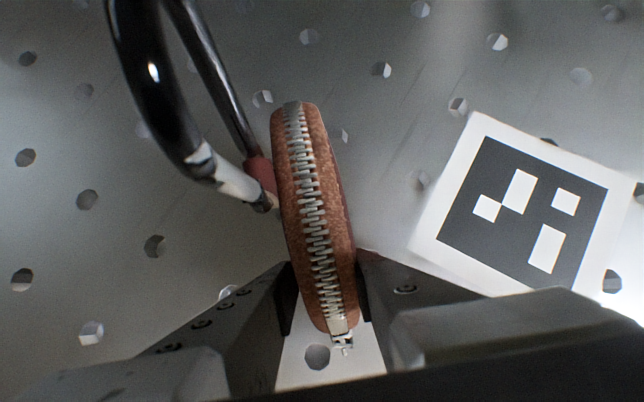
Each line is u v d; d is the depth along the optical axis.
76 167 0.188
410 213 0.170
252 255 0.169
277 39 0.205
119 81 0.203
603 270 0.157
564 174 0.171
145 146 0.189
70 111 0.199
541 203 0.168
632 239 0.161
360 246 0.167
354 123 0.186
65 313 0.166
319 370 0.153
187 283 0.167
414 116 0.185
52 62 0.209
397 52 0.197
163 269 0.169
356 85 0.193
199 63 0.050
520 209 0.167
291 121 0.088
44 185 0.186
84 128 0.195
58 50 0.212
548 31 0.195
